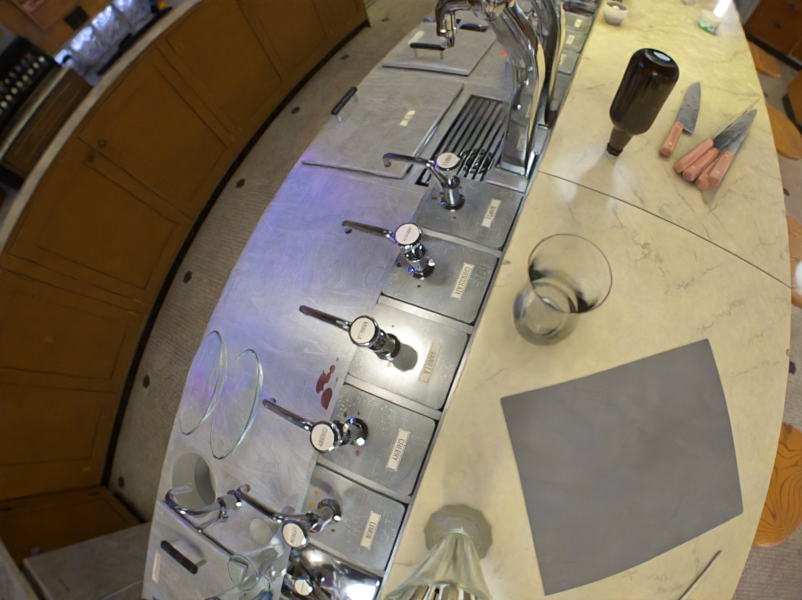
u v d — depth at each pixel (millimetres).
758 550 1136
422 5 1972
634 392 364
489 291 457
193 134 1135
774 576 1098
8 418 589
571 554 326
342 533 382
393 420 415
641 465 346
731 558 317
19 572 401
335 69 1762
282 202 591
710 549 322
